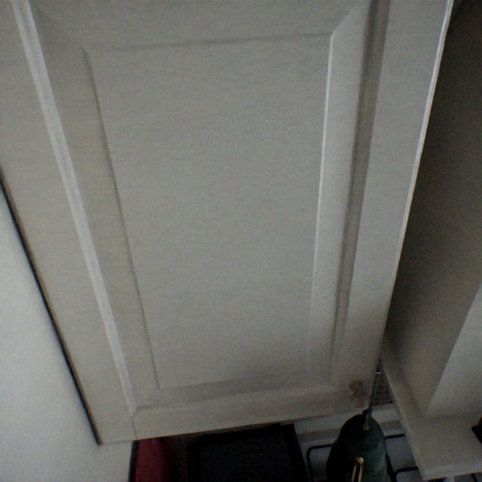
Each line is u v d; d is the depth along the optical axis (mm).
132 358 645
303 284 596
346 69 448
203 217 519
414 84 459
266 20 414
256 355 663
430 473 590
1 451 432
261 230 539
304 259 572
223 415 733
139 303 584
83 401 689
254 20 413
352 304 626
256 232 540
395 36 430
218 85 438
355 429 1093
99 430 718
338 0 413
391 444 1333
